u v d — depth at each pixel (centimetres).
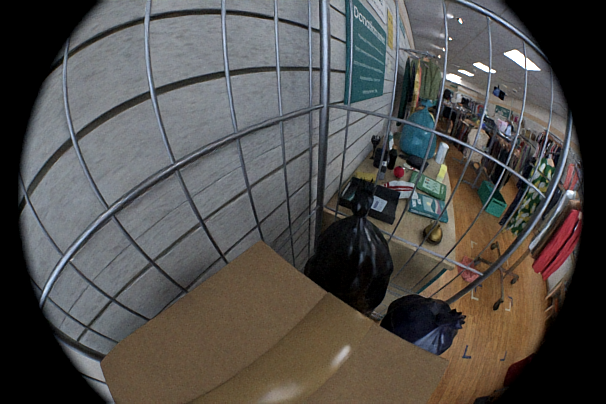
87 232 7.5
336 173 67.3
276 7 14.5
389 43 73.2
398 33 17.8
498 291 83.4
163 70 11.6
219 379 7.0
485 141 174.8
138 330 8.1
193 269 25.6
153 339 8.1
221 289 13.4
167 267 20.8
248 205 32.9
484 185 193.9
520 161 195.4
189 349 8.5
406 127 98.1
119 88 8.3
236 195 30.9
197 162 20.9
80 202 7.8
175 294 22.9
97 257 10.2
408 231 56.5
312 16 23.6
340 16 29.8
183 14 9.2
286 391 6.8
